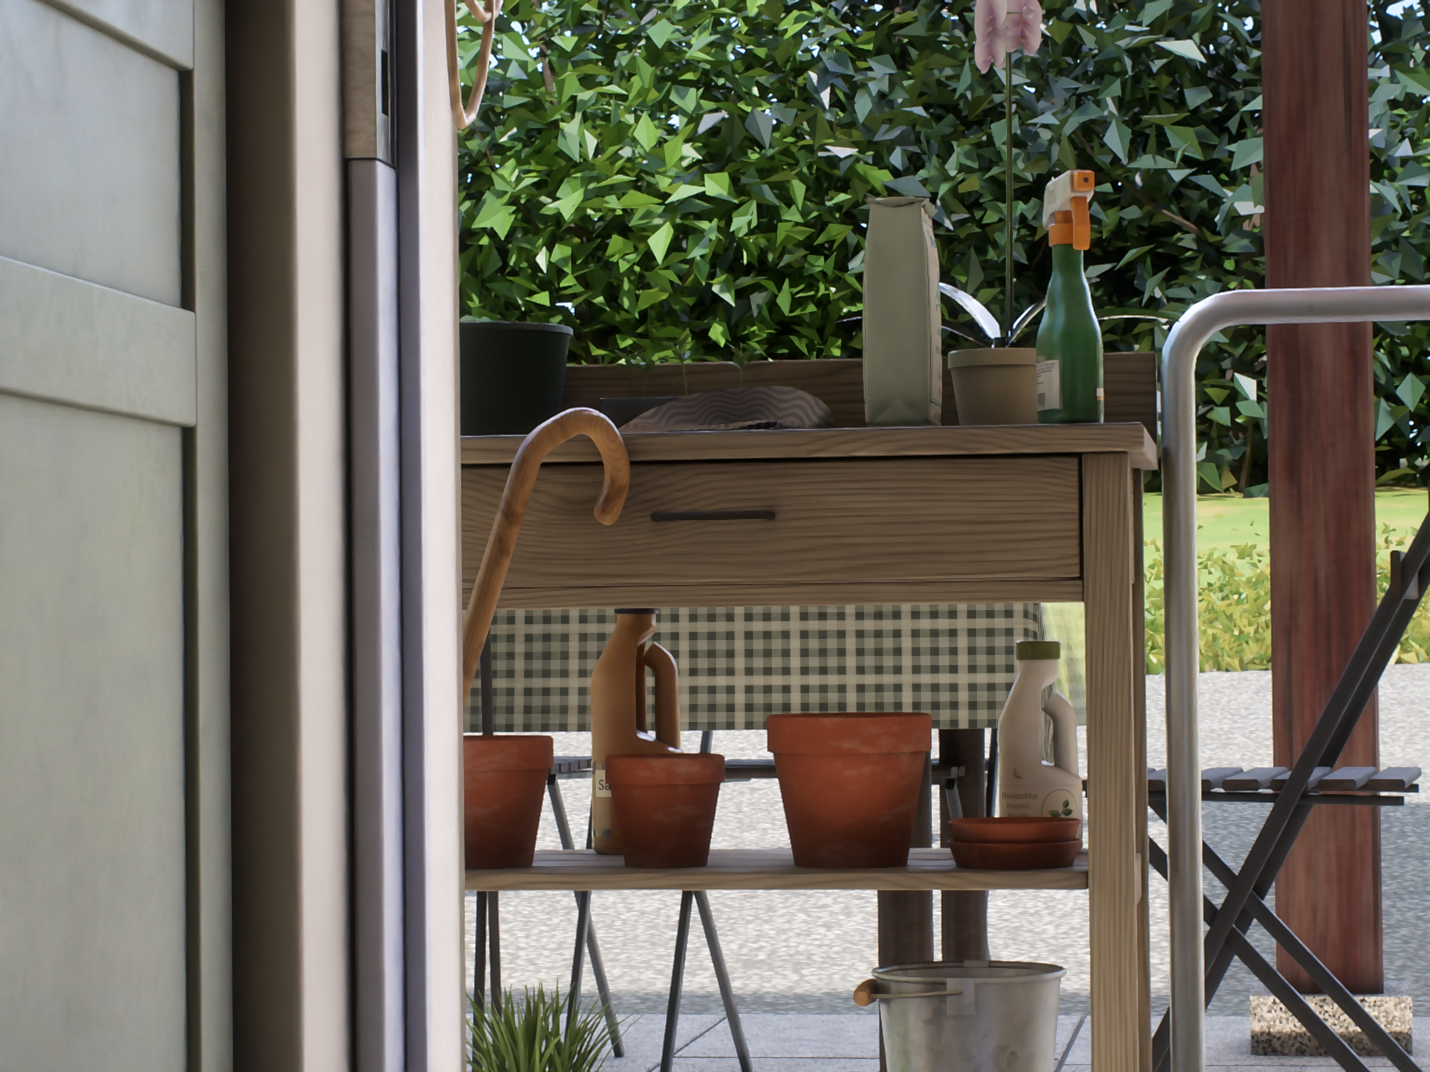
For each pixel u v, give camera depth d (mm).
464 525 3259
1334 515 5527
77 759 1700
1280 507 5539
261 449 1943
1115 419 3530
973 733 4950
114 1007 1748
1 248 1609
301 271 1952
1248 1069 5313
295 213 1946
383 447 2043
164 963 1828
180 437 1869
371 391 2037
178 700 1858
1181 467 3497
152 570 1819
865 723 3237
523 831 3327
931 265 3308
